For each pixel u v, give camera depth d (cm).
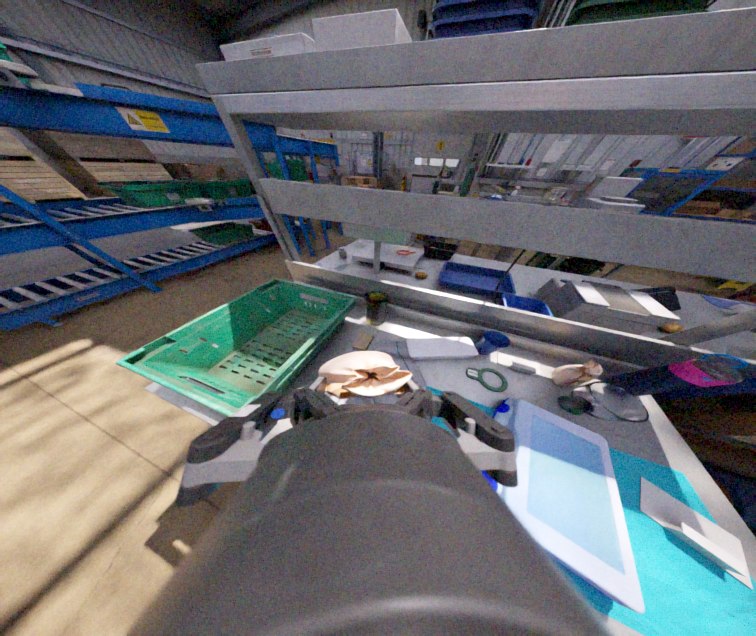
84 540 64.7
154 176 572.8
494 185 299.6
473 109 25.8
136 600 56.5
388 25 25.7
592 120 26.9
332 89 29.1
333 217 48.0
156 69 572.2
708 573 25.5
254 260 246.1
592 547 24.1
